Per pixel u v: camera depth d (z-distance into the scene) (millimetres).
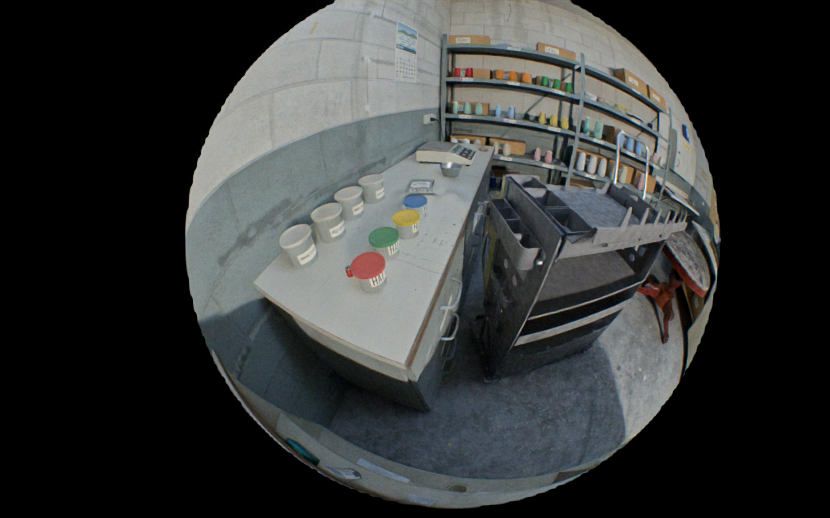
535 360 883
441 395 965
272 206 467
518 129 1845
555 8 752
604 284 688
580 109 1295
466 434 771
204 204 193
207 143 113
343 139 712
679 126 915
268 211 454
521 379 1032
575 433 659
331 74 504
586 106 1480
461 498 207
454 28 1304
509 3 920
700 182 947
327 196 711
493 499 178
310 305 389
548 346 848
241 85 136
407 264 511
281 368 487
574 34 974
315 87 467
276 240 503
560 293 666
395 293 438
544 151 1898
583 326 925
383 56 726
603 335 1204
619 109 1186
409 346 342
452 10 1132
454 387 1008
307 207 620
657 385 645
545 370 1062
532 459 579
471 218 949
